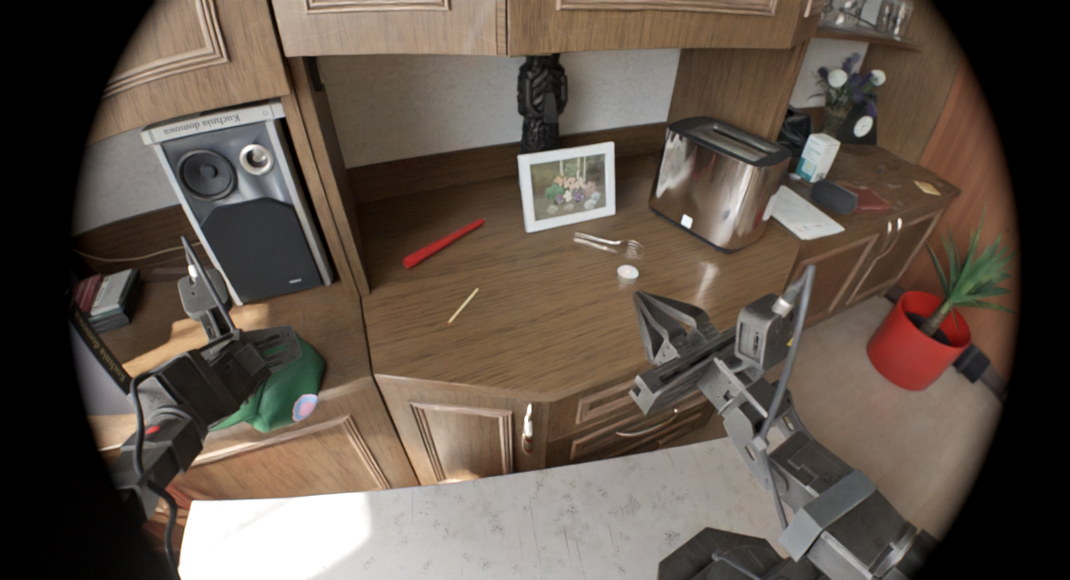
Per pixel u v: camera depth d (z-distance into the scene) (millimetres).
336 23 404
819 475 294
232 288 636
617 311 697
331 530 522
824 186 980
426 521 541
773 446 638
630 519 554
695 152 770
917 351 1099
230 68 409
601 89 1012
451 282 737
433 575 491
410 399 624
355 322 657
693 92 1032
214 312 421
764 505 567
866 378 1215
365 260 775
